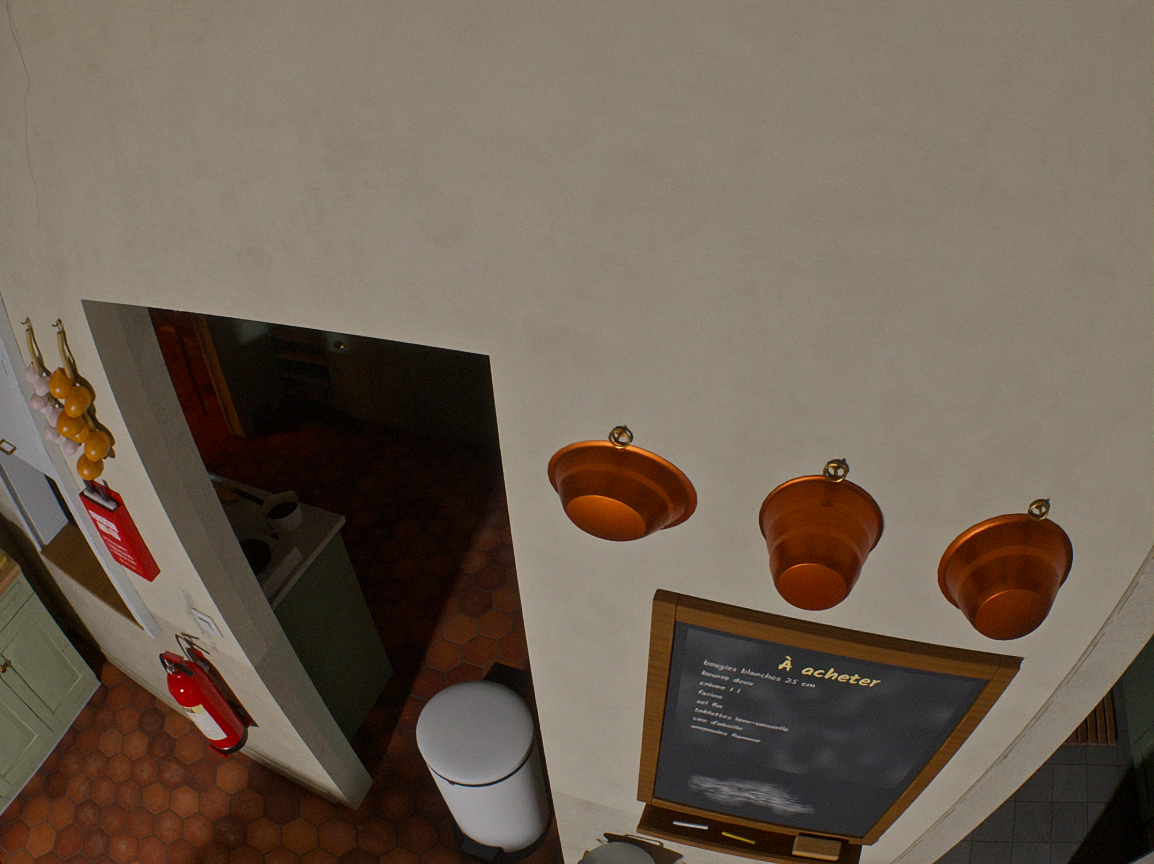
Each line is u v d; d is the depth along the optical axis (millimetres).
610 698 1078
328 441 4107
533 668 1099
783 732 966
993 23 391
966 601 654
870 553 729
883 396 616
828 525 659
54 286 994
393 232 690
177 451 1305
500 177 616
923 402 605
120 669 2624
